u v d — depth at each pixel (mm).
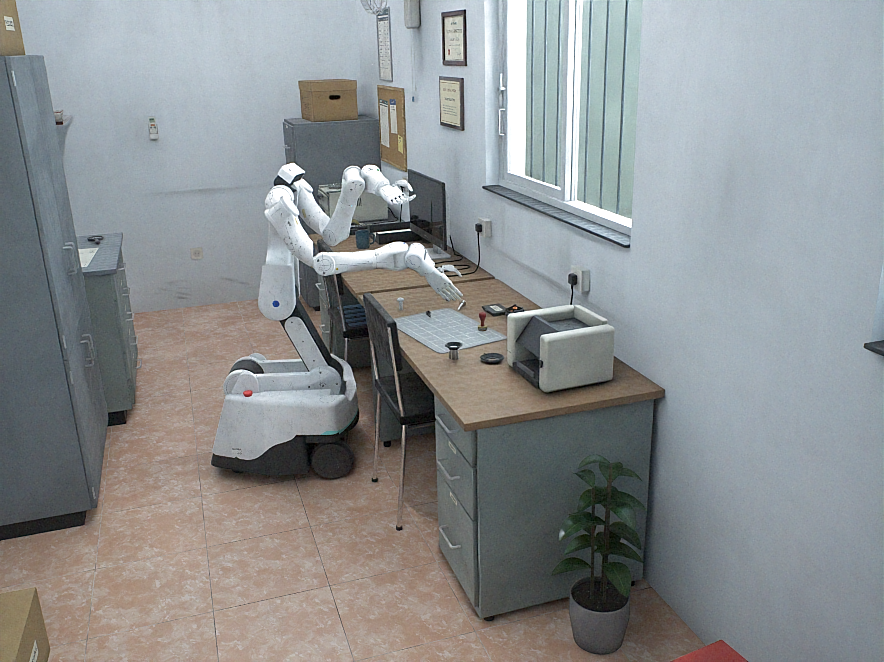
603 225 2952
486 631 2641
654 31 2391
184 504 3431
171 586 2908
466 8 3786
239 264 6091
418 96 4670
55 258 3087
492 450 2466
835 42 1761
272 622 2711
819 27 1798
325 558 3042
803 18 1839
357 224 5009
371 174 3366
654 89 2429
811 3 1811
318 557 3049
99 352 4029
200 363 4970
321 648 2588
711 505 2427
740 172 2110
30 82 3061
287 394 3546
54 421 3125
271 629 2679
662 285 2524
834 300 1859
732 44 2076
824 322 1898
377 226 4766
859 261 1776
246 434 3528
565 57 3087
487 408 2478
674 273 2454
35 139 2997
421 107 4643
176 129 5665
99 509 3412
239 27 5590
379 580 2908
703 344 2361
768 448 2146
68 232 3544
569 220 3050
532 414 2447
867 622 1891
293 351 5122
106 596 2865
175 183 5772
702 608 2545
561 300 3223
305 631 2665
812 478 2003
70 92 5390
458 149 4141
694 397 2438
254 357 3769
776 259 2024
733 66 2083
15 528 3216
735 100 2092
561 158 3227
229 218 5964
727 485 2338
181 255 5938
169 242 5883
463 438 2524
